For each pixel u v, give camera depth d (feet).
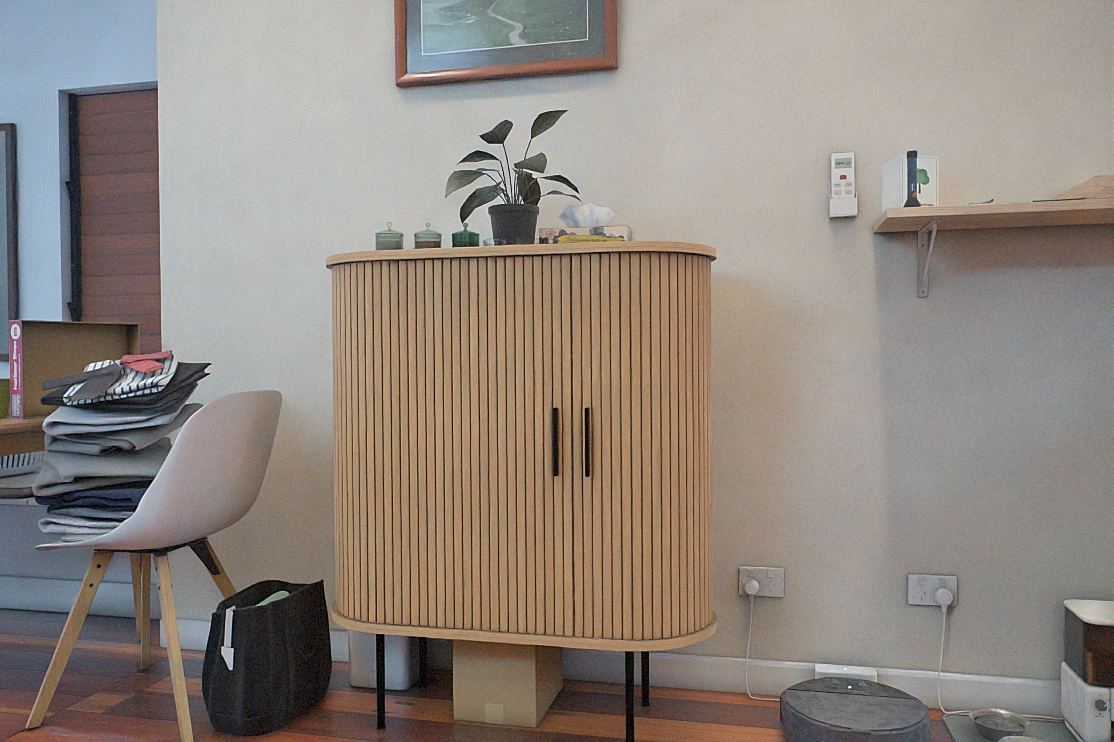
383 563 6.906
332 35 8.557
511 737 6.853
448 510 6.771
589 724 7.082
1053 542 7.155
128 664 8.560
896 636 7.446
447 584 6.784
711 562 6.902
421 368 6.804
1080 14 7.048
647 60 7.854
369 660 7.877
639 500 6.451
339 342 7.121
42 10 13.091
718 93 7.715
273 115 8.718
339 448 7.153
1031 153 7.146
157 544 6.979
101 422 7.060
